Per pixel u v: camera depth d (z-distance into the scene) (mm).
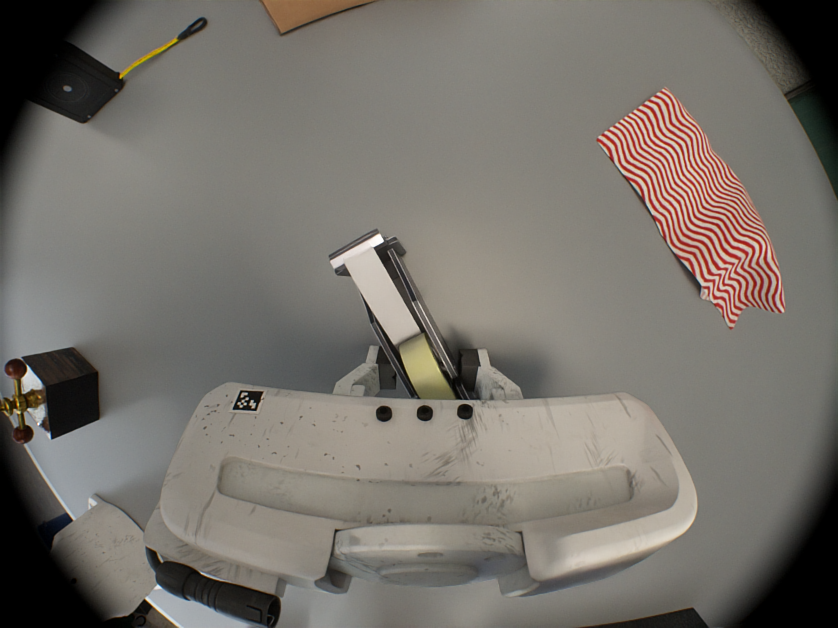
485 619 228
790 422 204
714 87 180
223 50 191
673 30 176
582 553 53
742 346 200
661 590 225
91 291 212
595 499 78
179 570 53
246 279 206
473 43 188
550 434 101
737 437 207
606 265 199
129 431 222
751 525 216
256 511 69
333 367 209
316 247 203
